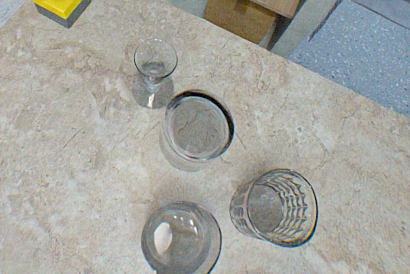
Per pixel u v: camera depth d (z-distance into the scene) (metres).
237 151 0.439
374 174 0.411
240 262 0.357
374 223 0.383
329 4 0.957
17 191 0.407
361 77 1.395
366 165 0.418
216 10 1.393
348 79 1.393
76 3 0.532
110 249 0.368
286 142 0.444
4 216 0.386
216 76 0.503
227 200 0.402
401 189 0.404
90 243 0.372
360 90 1.359
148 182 0.418
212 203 0.401
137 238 0.377
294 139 0.446
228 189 0.411
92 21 0.560
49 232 0.378
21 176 0.419
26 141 0.446
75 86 0.493
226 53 0.525
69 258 0.360
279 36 1.209
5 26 0.554
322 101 0.477
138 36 0.543
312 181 0.409
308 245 0.367
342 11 1.606
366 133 0.443
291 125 0.458
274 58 0.520
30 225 0.382
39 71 0.507
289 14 1.109
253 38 1.395
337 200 0.394
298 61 1.451
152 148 0.443
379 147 0.431
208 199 0.404
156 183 0.417
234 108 0.474
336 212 0.386
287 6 1.127
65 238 0.374
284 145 0.442
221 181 0.417
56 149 0.441
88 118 0.466
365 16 1.587
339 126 0.453
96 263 0.358
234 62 0.516
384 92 1.346
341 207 0.389
